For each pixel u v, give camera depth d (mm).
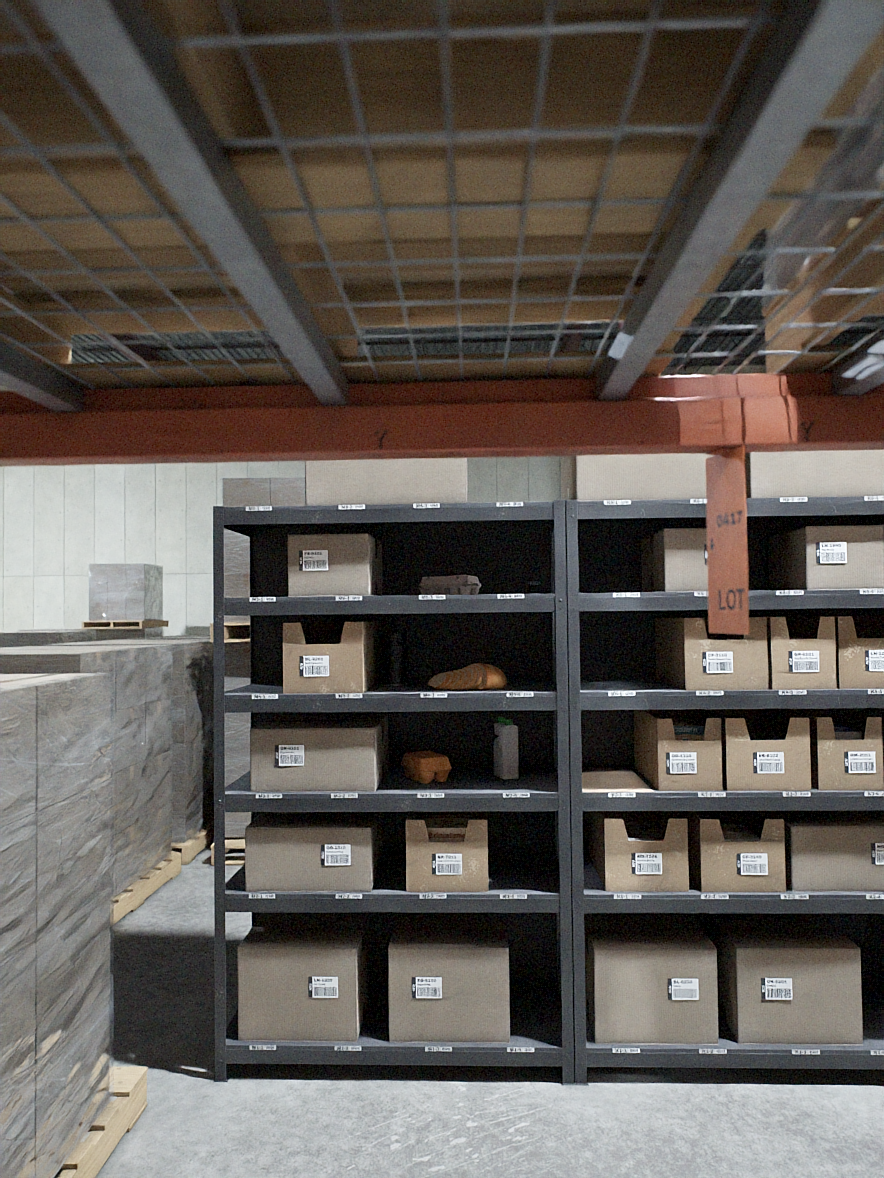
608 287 1207
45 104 761
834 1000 2730
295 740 2820
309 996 2791
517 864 3078
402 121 793
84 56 468
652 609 2760
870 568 2756
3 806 1911
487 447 1234
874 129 618
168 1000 3358
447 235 801
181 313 1287
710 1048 2716
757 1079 2742
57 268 1117
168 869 4848
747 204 648
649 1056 2719
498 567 3269
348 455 1265
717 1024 2738
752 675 2763
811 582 2763
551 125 803
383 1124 2523
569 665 2762
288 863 2802
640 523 3256
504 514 2788
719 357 13906
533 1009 2998
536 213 759
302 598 2807
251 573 3294
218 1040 2771
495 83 738
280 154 677
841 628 2761
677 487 2792
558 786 2752
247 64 537
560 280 1208
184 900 4544
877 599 2733
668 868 2760
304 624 3158
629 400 1229
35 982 2047
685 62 713
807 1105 2594
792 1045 2729
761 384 1243
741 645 2766
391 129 806
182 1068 2850
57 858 2152
